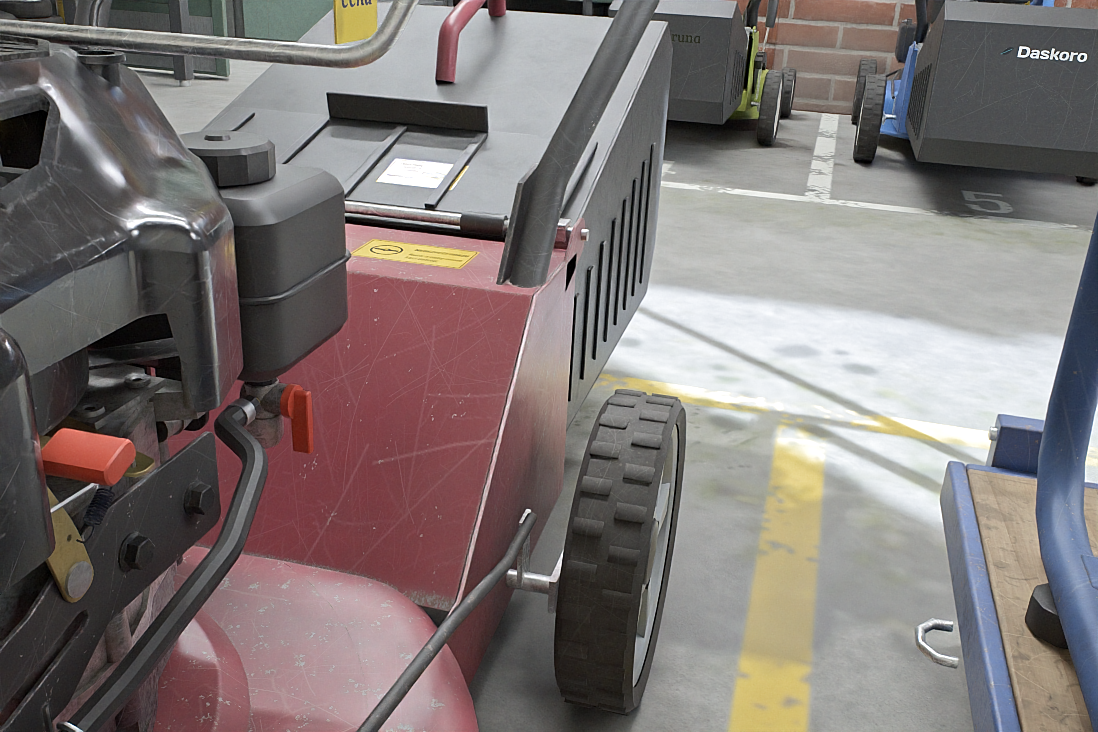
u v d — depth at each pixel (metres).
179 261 0.330
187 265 0.331
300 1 4.142
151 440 0.425
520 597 0.775
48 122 0.315
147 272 0.328
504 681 0.687
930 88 1.887
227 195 0.441
